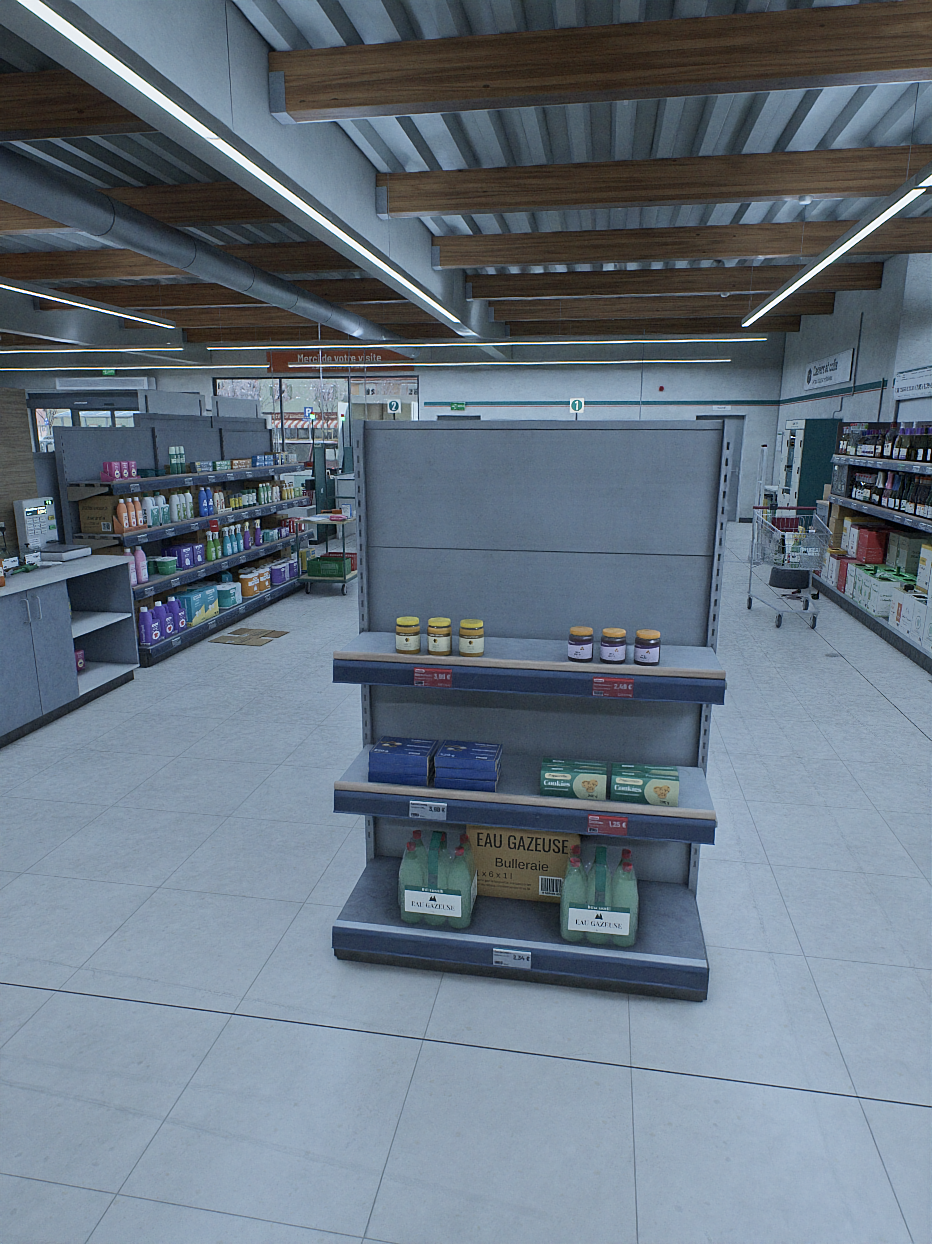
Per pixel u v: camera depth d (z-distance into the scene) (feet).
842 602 26.473
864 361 33.772
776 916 9.593
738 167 19.717
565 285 34.104
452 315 28.758
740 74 13.274
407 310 42.268
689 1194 6.085
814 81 13.330
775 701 17.302
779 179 19.626
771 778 13.435
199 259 23.074
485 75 13.931
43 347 41.589
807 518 37.693
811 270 20.634
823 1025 7.827
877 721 16.113
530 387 52.438
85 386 56.525
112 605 18.350
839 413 37.078
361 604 9.261
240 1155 6.403
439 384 53.405
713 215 25.191
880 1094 7.011
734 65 13.258
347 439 64.991
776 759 14.219
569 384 51.972
